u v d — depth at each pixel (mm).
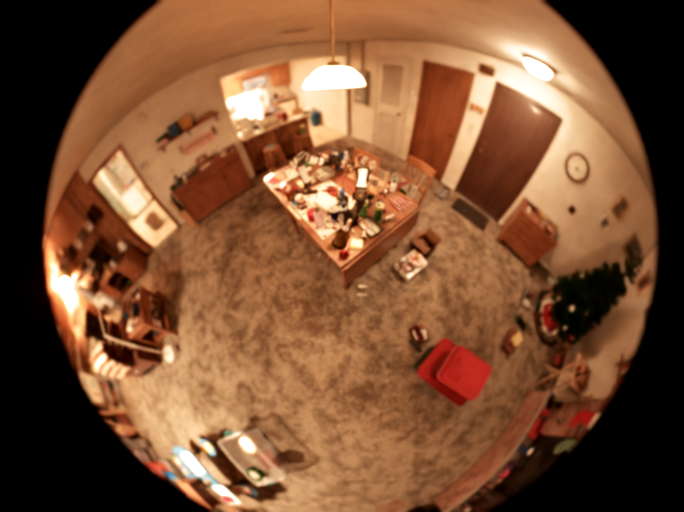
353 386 1326
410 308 1774
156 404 665
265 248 2231
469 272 1981
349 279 1489
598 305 548
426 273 2004
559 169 1147
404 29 1030
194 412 860
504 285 1829
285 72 3974
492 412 917
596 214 798
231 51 1105
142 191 2737
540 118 1028
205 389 1105
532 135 1266
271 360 1445
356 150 1928
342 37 1725
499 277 1903
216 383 1188
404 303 1809
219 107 1855
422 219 2490
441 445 813
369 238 1390
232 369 1327
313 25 944
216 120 1971
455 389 821
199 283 1894
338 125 4275
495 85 1240
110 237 1216
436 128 2436
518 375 1102
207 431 747
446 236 2311
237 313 1713
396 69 2135
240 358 1416
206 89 1483
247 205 2730
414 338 1567
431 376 1078
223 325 1610
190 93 1335
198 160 2117
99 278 965
